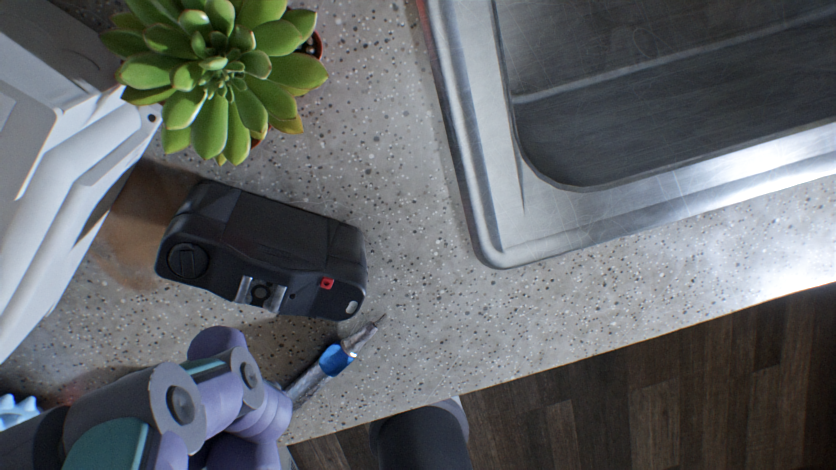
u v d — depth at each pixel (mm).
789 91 366
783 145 324
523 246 329
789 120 332
